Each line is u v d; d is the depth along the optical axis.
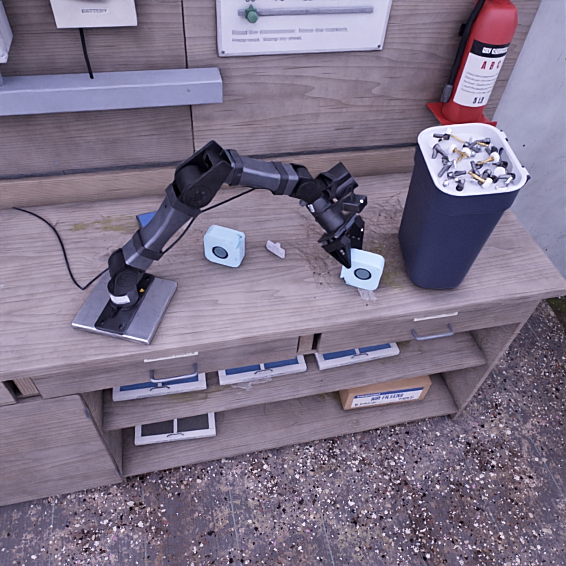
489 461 1.953
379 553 1.713
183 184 1.011
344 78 1.392
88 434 1.433
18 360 1.121
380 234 1.470
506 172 1.150
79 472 1.605
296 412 1.941
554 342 2.355
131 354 1.154
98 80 1.205
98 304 1.213
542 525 1.808
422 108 1.525
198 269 1.334
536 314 2.462
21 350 1.138
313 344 1.407
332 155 1.562
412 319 1.357
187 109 1.357
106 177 1.434
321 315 1.259
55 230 1.387
